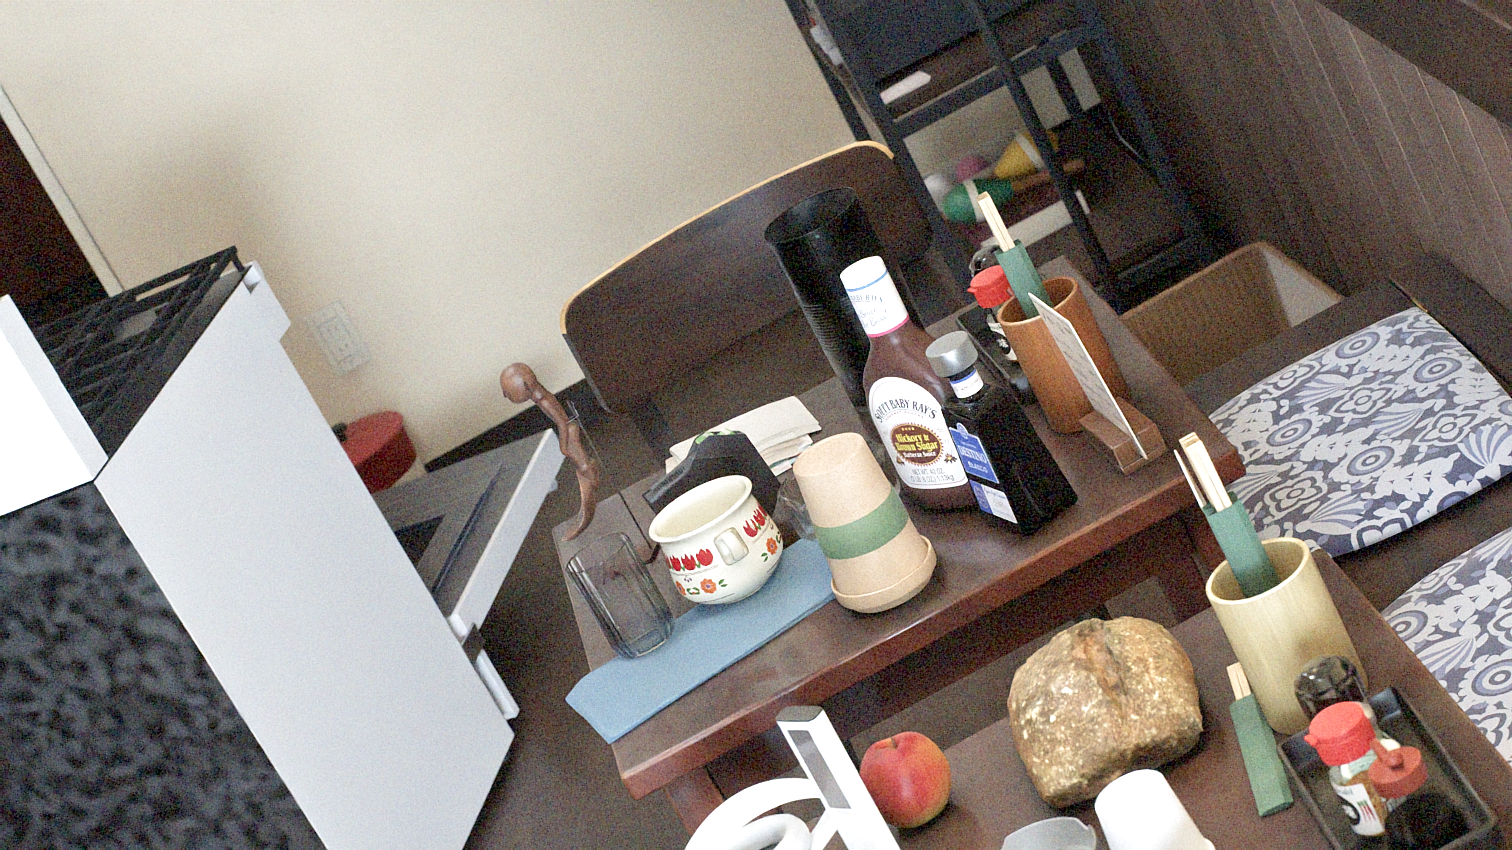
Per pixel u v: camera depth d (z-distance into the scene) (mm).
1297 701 2276
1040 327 2857
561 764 4484
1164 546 2792
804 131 5462
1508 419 3055
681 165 5450
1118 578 2796
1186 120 4745
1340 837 2147
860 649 2745
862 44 4794
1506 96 2797
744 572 2892
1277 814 2220
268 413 4263
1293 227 4333
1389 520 3015
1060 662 2370
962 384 2745
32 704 4048
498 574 4716
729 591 2899
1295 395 3306
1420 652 2766
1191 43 4358
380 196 5391
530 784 4476
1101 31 4700
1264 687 2284
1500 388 3130
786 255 3105
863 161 3568
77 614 3958
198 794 4063
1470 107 3037
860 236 3103
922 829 2435
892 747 2440
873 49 4799
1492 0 2731
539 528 5270
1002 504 2773
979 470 2778
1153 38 4645
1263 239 4627
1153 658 2347
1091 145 5314
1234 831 2228
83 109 5263
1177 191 4803
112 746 4054
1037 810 2379
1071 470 2845
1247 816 2236
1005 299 3049
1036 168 5154
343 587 4299
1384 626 2365
